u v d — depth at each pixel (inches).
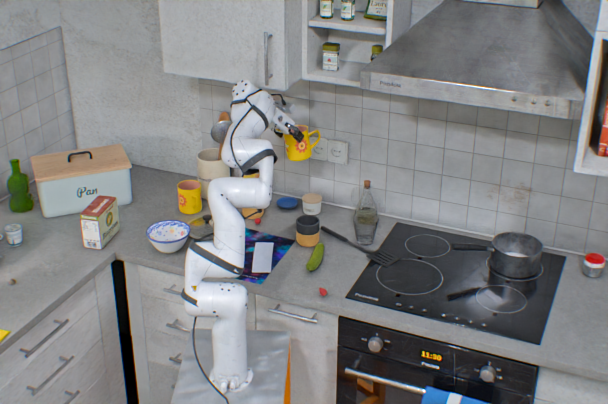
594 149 93.78
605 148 91.57
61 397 110.06
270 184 91.89
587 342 94.56
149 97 130.68
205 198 125.98
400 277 106.27
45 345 104.89
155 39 125.77
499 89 87.56
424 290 103.62
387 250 112.17
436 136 113.09
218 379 94.09
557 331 96.42
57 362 107.86
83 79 134.63
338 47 107.98
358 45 111.85
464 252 111.63
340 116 117.85
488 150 110.85
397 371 101.26
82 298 110.43
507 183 111.66
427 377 99.77
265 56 102.15
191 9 105.75
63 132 136.81
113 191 122.83
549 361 92.01
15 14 122.28
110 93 133.54
